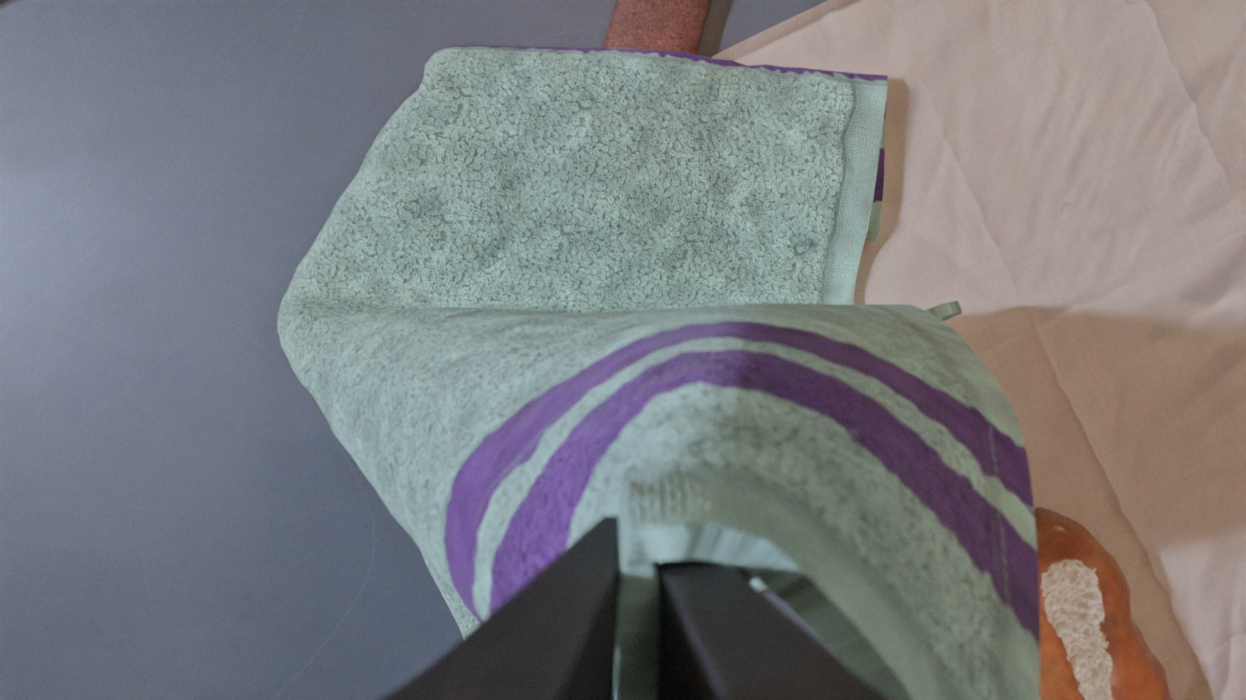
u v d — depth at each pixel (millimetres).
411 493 205
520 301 334
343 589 358
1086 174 345
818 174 335
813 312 206
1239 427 351
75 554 357
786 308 208
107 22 344
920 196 346
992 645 130
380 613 358
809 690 70
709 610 83
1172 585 355
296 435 354
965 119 344
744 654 76
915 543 124
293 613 358
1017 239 347
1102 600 329
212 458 355
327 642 359
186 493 355
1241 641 356
